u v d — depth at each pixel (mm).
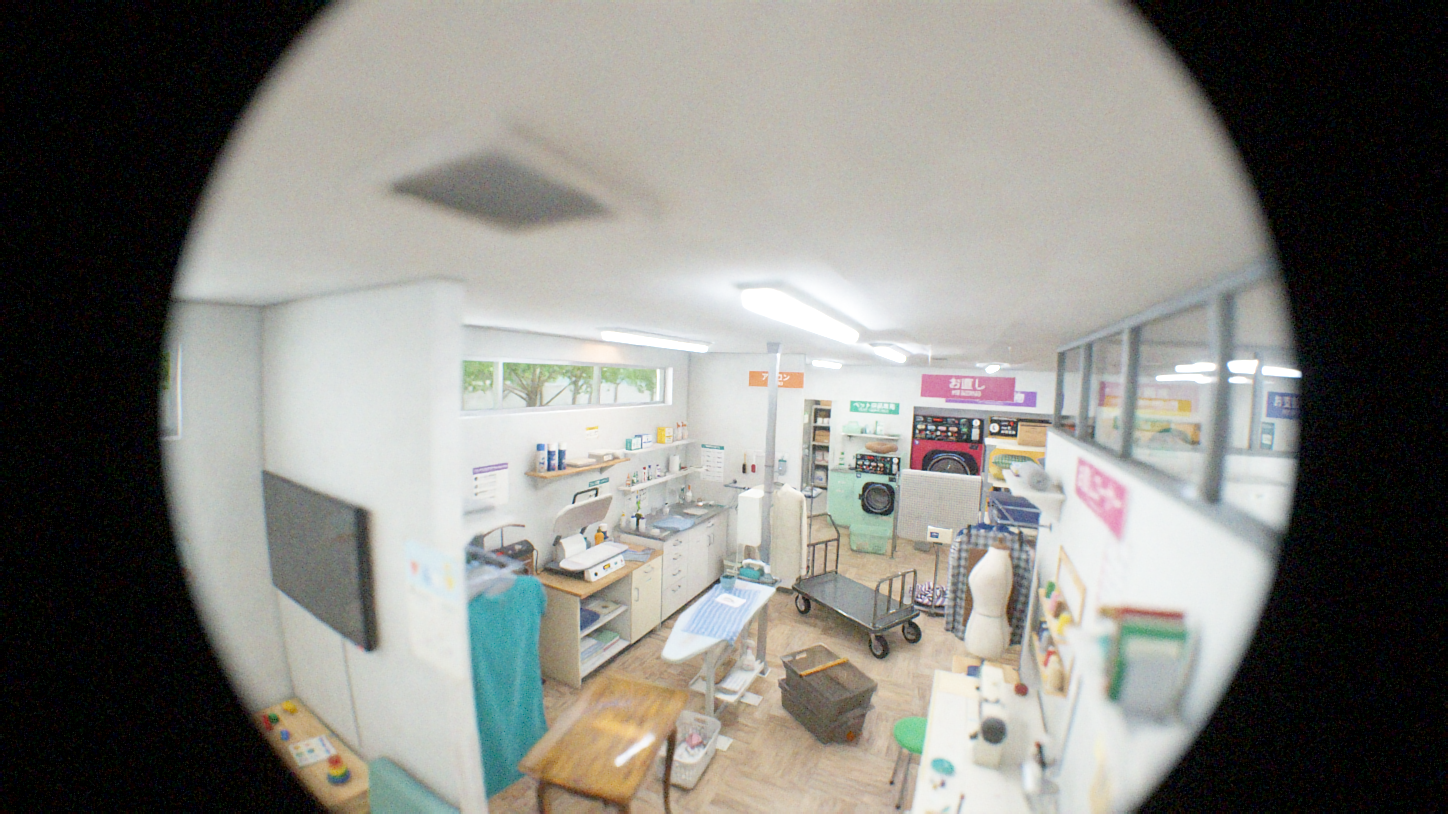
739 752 2951
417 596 1561
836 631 4550
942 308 1741
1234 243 710
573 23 354
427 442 1488
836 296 1596
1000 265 1068
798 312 1636
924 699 3506
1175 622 921
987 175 605
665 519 4941
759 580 3616
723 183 690
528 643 2156
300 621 2056
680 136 551
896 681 3748
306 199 722
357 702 1848
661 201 772
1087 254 914
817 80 428
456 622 1471
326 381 1782
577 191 700
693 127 529
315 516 1759
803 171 637
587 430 4290
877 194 704
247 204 709
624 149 588
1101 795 1169
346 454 1730
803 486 5750
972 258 1028
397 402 1555
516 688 2086
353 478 1714
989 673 2192
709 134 544
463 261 1230
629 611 4042
